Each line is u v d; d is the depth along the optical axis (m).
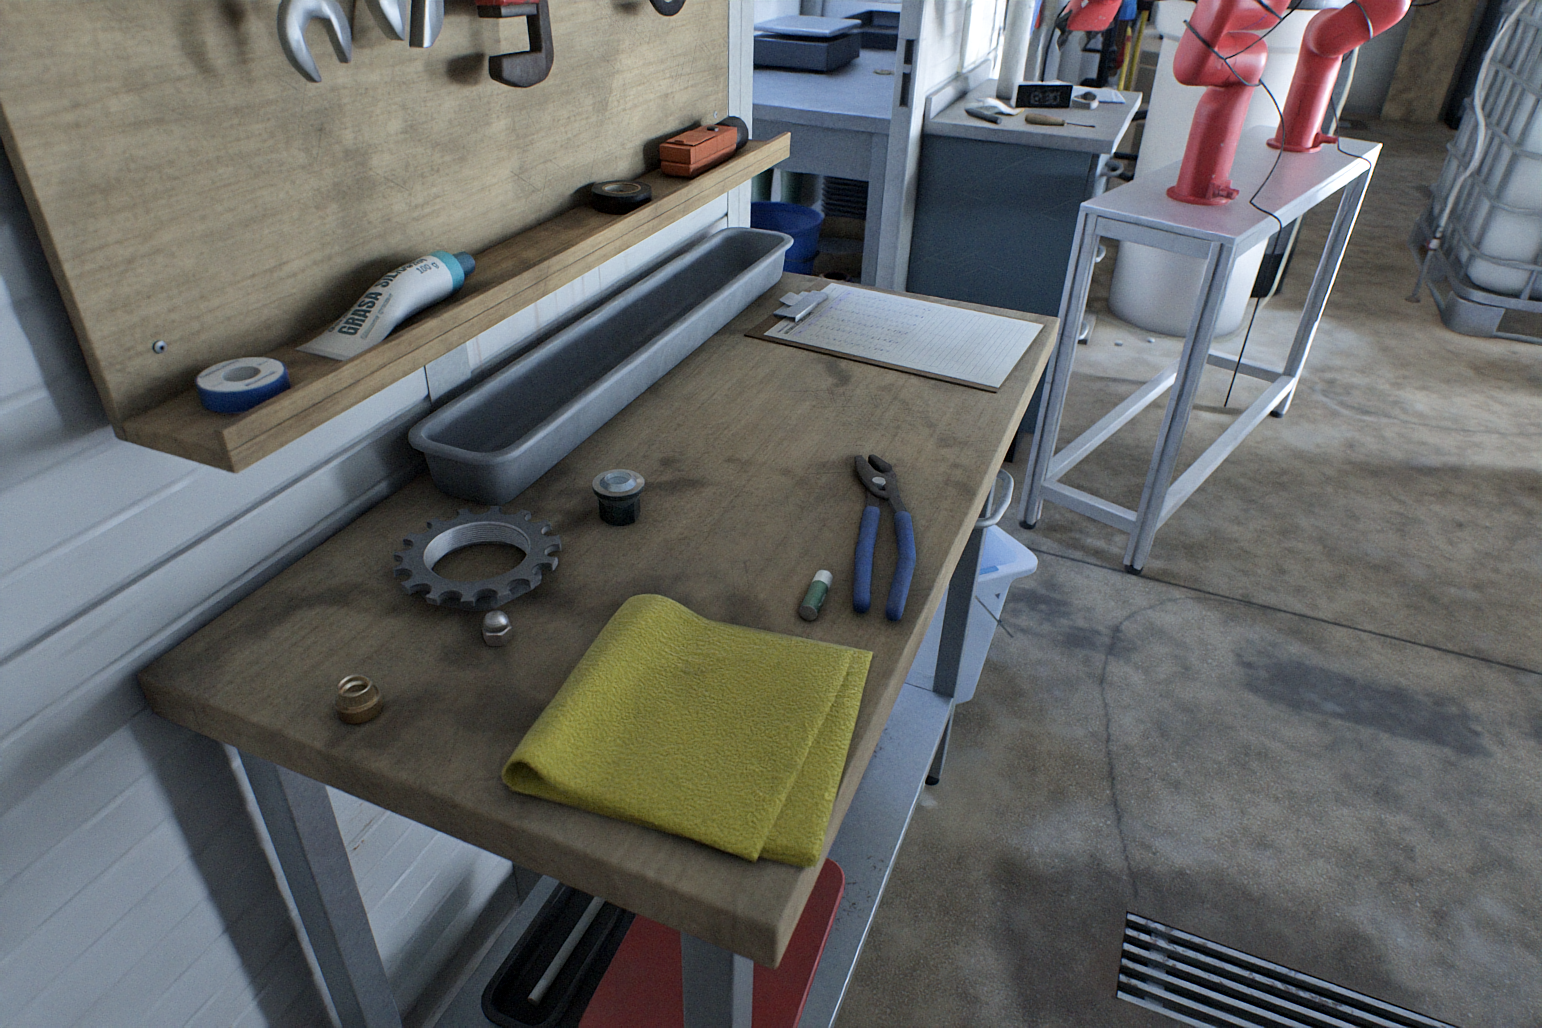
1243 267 3.342
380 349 0.678
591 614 0.756
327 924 0.851
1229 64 1.868
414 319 0.757
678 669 0.697
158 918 0.769
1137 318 3.516
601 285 1.158
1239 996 1.511
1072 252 2.053
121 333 0.598
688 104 1.188
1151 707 1.910
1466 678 2.004
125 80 0.564
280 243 0.689
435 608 0.757
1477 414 3.020
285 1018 0.940
